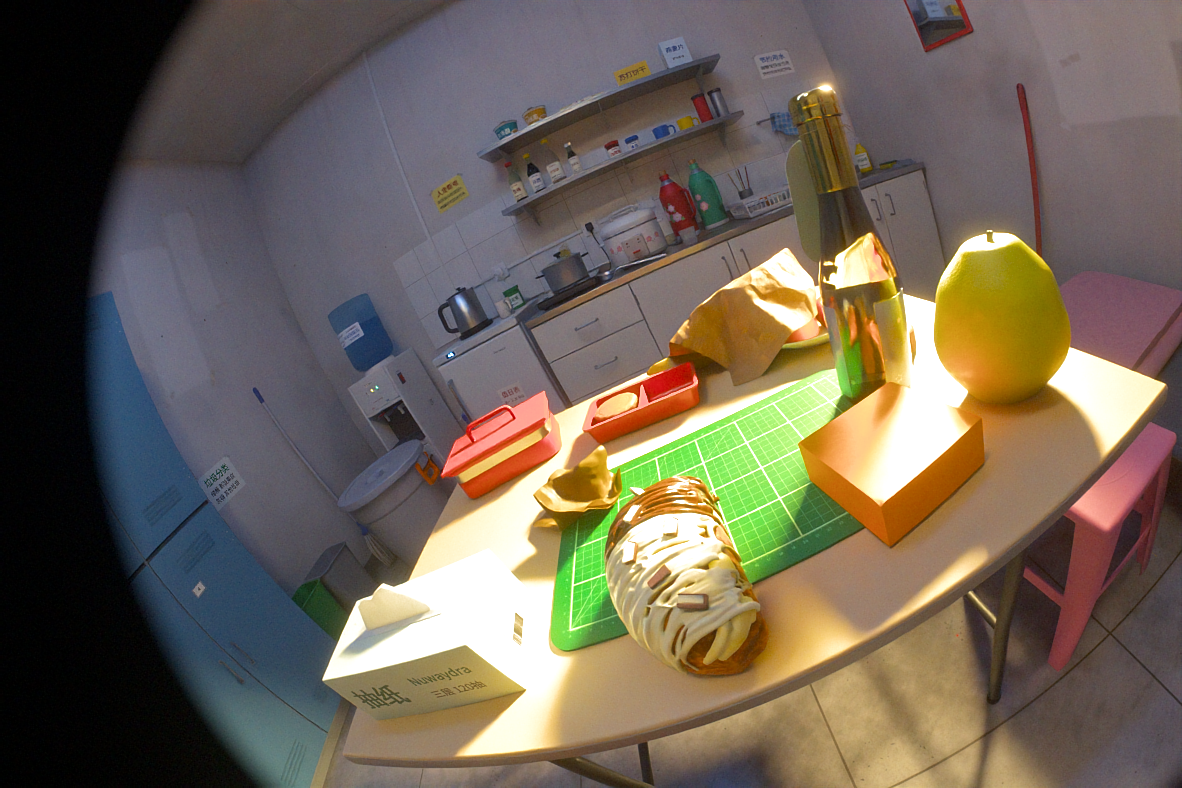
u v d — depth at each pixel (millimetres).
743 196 2063
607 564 243
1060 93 889
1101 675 426
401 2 1228
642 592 207
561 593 310
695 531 240
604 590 301
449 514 515
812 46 1952
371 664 188
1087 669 456
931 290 1948
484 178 1837
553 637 265
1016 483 244
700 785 559
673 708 193
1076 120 888
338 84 1413
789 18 1874
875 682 669
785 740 615
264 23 686
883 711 601
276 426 1376
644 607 203
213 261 1107
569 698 213
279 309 1601
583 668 236
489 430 585
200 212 1004
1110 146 815
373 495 1275
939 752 473
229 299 1210
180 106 583
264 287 1498
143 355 614
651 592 205
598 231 2045
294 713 549
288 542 1177
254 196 1426
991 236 284
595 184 1974
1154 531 494
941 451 249
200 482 797
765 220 1667
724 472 395
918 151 1745
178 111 591
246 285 1351
